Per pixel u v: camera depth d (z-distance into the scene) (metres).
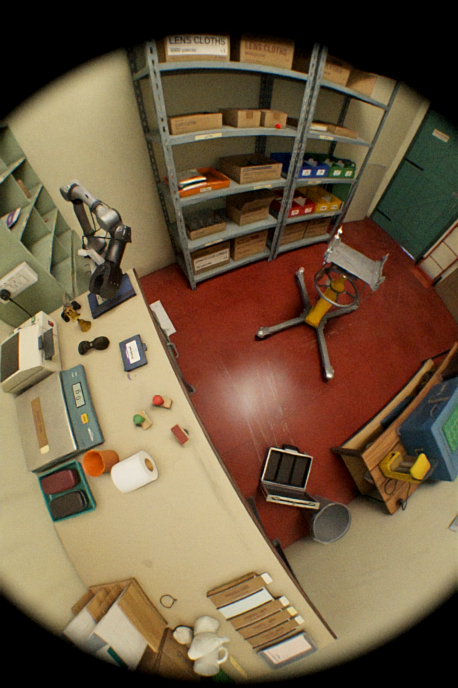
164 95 0.581
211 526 0.469
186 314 1.662
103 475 0.510
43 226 0.657
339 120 0.968
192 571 0.410
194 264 1.559
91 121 0.543
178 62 0.306
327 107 0.853
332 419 1.360
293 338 1.593
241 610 0.339
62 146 0.574
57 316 0.717
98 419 0.573
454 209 1.226
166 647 0.238
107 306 0.710
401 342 1.604
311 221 1.695
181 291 1.751
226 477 0.524
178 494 0.502
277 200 1.519
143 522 0.464
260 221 1.463
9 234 0.387
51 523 0.431
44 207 0.773
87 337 0.679
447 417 0.672
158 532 0.455
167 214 1.364
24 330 0.524
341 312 1.581
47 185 0.704
